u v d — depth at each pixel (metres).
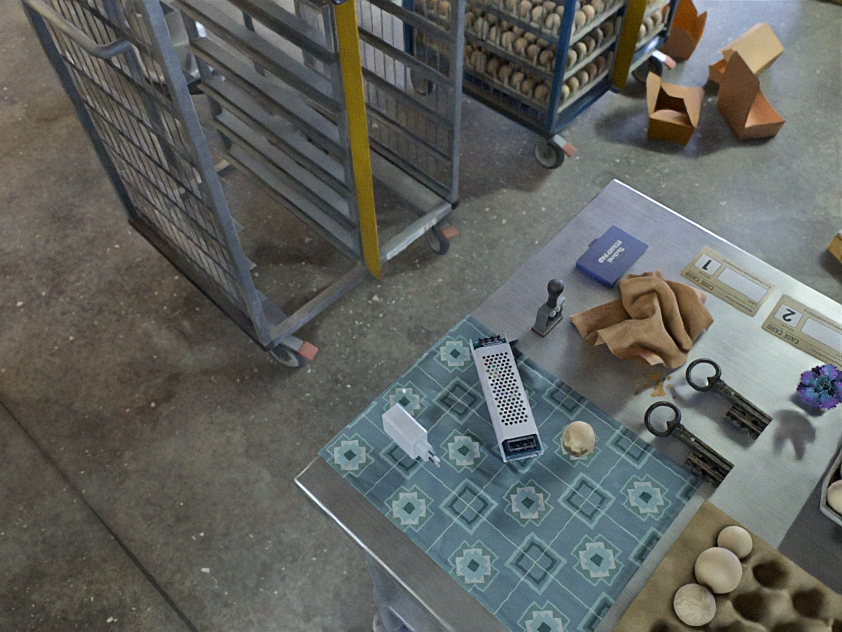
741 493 0.908
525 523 0.887
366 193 1.721
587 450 0.899
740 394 0.972
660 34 2.609
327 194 1.899
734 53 2.483
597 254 1.123
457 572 0.853
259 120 1.885
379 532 0.882
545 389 0.997
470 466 0.931
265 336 1.808
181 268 1.984
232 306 1.903
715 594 0.812
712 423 0.965
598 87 2.440
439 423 0.967
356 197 1.774
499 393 0.969
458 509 0.898
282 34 1.497
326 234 2.005
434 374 1.011
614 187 1.227
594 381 1.005
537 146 2.431
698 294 1.042
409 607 1.395
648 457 0.936
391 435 0.944
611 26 2.268
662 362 0.987
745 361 1.022
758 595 0.818
